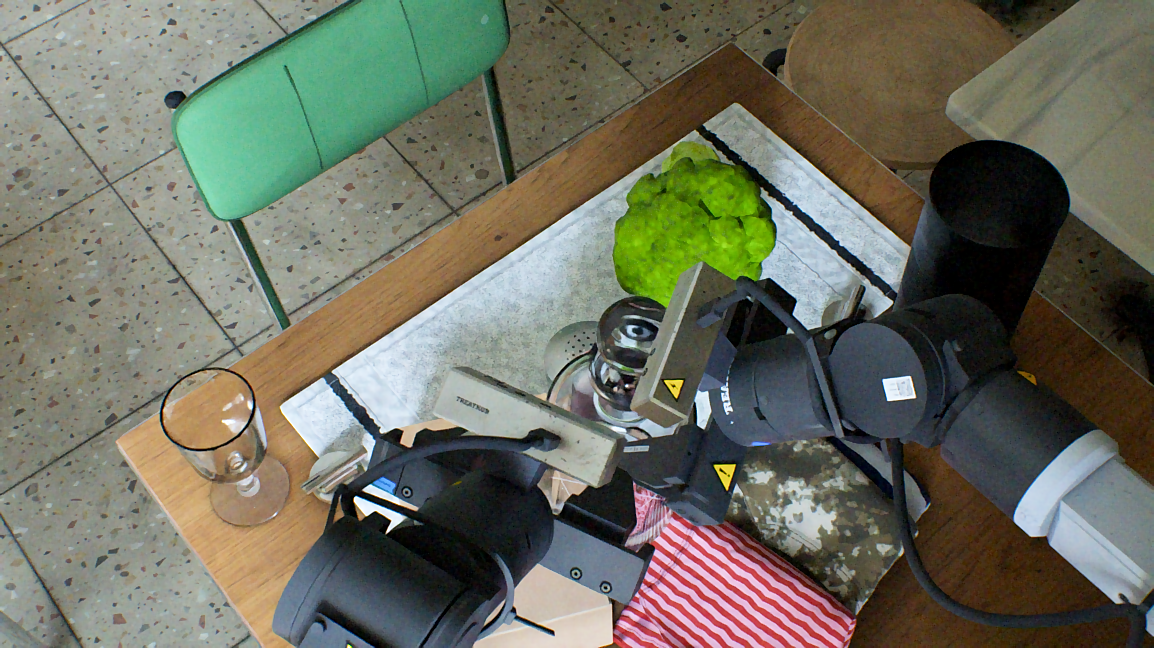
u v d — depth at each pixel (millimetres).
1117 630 1059
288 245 2197
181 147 1308
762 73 1371
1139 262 1265
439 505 633
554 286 1238
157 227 2224
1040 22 2402
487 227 1280
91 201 2256
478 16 1437
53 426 2035
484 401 670
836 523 1075
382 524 614
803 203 1278
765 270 1240
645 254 1145
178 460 1161
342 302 1241
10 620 1703
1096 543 613
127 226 2227
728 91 1359
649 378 746
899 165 1691
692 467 772
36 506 1967
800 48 1783
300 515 1131
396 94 1419
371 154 2291
